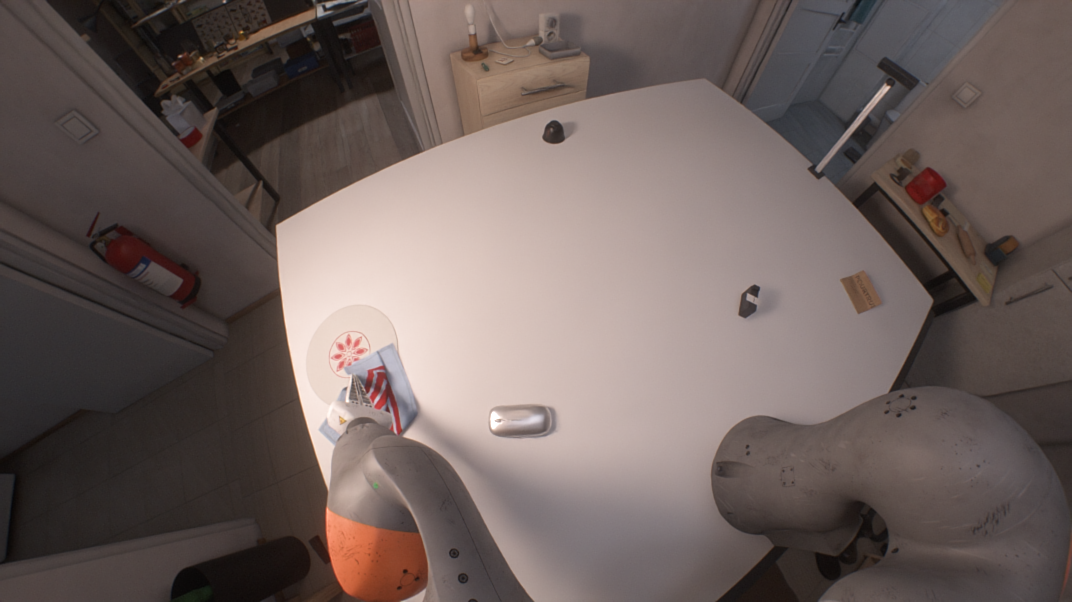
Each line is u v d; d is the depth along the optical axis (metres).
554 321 0.645
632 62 1.427
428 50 0.954
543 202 0.781
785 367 0.603
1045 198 0.597
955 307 0.816
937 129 0.886
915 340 0.633
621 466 0.523
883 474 0.204
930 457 0.167
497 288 0.674
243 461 1.073
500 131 0.912
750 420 0.534
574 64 0.980
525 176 0.822
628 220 0.764
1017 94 0.566
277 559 0.779
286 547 0.860
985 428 0.146
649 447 0.538
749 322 0.651
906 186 0.925
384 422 0.424
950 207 0.909
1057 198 0.560
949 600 0.099
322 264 0.694
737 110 1.060
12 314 0.473
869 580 0.142
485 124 1.039
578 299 0.667
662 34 1.328
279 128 2.195
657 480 0.510
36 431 0.870
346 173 1.872
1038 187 0.608
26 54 0.276
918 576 0.127
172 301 1.013
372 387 0.555
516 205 0.775
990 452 0.134
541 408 0.551
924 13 1.423
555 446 0.539
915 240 1.179
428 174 0.825
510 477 0.513
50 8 0.285
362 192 0.799
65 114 0.402
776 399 0.572
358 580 0.198
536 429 0.532
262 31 1.745
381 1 0.803
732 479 0.459
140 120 0.559
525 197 0.788
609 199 0.793
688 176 0.849
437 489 0.247
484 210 0.767
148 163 0.642
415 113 1.263
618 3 1.092
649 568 0.438
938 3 1.303
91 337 0.731
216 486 1.001
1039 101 0.514
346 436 0.329
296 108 2.334
